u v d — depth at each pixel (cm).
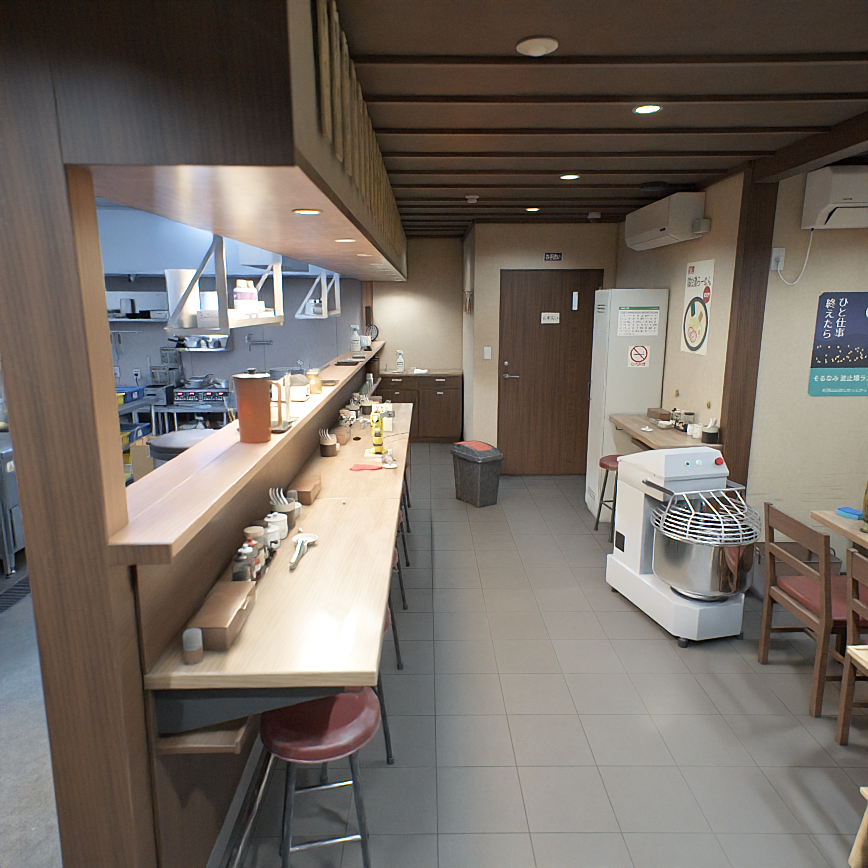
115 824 141.0
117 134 113.6
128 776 138.8
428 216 574.8
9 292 118.6
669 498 330.4
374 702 184.7
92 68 111.5
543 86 229.2
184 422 820.1
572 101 240.0
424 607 363.5
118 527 136.4
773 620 350.7
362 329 800.1
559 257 596.9
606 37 187.7
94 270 127.3
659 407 485.3
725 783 233.3
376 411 322.0
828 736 259.0
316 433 374.1
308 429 348.9
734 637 332.5
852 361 373.6
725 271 383.4
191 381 779.2
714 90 235.6
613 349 476.1
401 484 301.5
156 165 114.7
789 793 229.3
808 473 386.7
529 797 225.9
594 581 397.4
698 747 251.5
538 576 404.4
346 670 149.9
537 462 635.7
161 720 153.9
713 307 399.1
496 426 628.2
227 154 114.4
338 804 222.9
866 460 385.6
